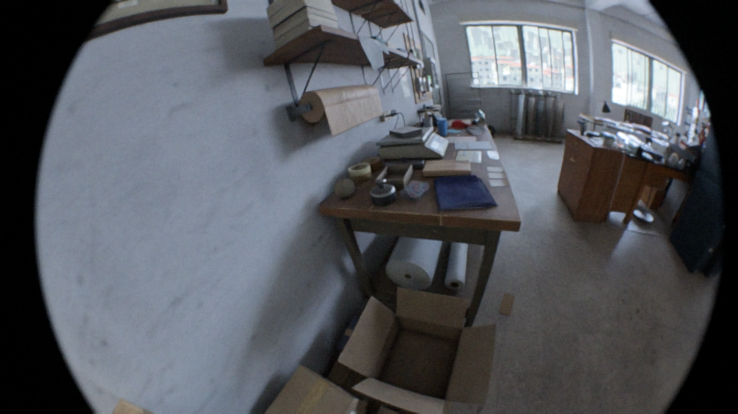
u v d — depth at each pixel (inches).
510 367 28.99
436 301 31.25
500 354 32.06
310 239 29.71
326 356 33.94
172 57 8.11
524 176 89.61
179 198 12.50
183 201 12.90
